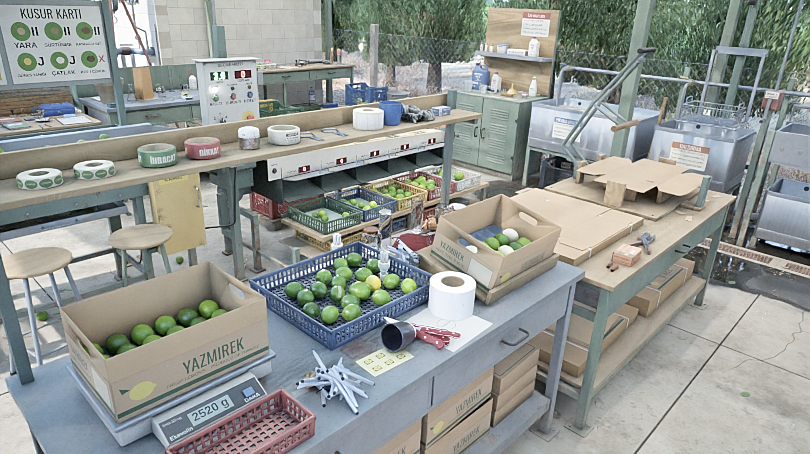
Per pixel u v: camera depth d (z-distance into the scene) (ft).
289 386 4.886
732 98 16.058
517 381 7.497
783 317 11.639
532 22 19.708
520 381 7.574
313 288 6.213
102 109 15.586
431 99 7.742
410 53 34.314
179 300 5.180
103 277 12.188
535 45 19.301
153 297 4.981
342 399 4.752
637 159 16.916
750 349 10.485
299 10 27.392
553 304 7.011
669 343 10.575
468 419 6.753
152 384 4.141
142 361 4.028
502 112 19.336
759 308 11.958
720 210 10.376
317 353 5.353
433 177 15.275
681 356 10.191
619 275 7.596
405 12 34.420
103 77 11.399
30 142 10.153
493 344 6.130
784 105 15.610
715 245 11.392
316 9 28.080
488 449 7.016
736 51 15.612
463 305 5.941
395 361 5.273
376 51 27.262
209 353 4.434
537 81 20.164
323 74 26.405
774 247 15.117
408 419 5.299
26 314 9.455
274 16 26.509
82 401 4.614
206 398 4.421
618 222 9.068
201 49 24.426
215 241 14.168
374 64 27.414
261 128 5.907
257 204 15.285
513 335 6.432
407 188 14.360
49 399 4.622
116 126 11.688
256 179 13.106
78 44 10.905
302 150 5.649
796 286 12.984
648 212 9.825
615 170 10.971
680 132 15.375
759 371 9.849
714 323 11.314
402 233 8.184
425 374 5.134
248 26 25.702
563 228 8.736
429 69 36.549
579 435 8.216
